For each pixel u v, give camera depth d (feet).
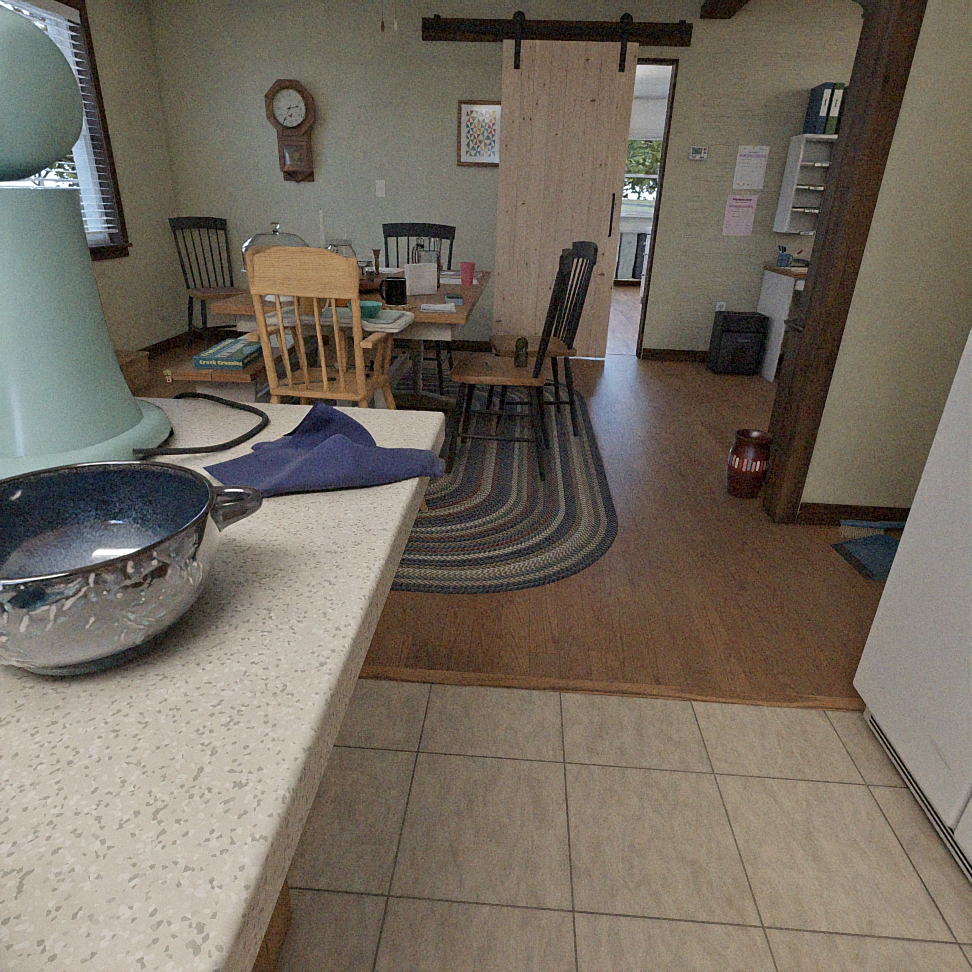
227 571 1.382
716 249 16.018
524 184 15.445
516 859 4.010
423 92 15.044
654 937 3.609
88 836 0.808
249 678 1.080
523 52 14.368
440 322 7.698
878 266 7.178
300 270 5.985
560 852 4.063
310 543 1.505
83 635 0.964
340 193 16.039
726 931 3.651
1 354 1.572
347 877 3.870
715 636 6.164
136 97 14.476
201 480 1.223
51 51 1.471
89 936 0.701
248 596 1.299
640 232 30.961
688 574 7.189
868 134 6.622
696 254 16.094
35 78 1.433
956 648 3.915
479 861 3.990
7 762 0.908
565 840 4.140
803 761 4.797
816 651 6.003
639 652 5.907
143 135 14.812
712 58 14.426
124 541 1.316
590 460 10.238
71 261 1.642
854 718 5.222
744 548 7.782
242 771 0.907
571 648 5.928
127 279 14.510
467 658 5.752
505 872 3.930
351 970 3.406
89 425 1.730
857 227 6.974
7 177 1.543
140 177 14.785
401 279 7.841
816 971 3.474
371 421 2.335
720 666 5.762
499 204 15.657
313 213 16.267
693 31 14.247
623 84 14.495
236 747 0.945
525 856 4.030
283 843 0.862
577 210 15.603
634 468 10.037
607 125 14.839
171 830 0.820
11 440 1.618
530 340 11.360
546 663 5.724
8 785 0.873
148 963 0.678
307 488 1.738
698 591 6.877
